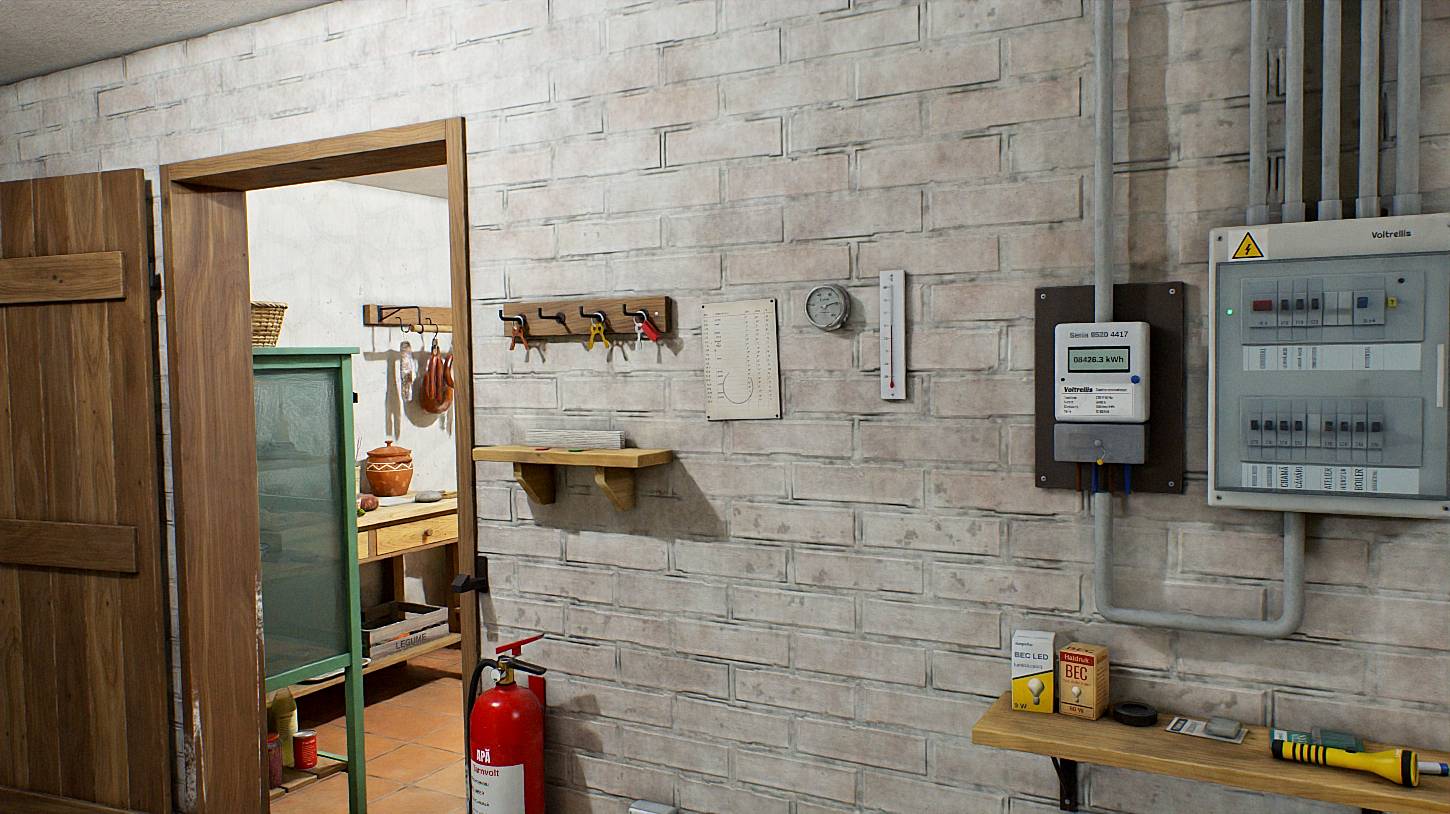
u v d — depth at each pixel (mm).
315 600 3500
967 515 1782
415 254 5304
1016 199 1714
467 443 2292
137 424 2750
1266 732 1548
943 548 1805
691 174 2005
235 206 2903
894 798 1871
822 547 1916
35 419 2884
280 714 3361
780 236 1922
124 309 2745
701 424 2022
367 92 2402
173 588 2840
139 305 2726
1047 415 1695
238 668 2925
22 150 3079
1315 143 1509
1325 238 1442
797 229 1905
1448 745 1469
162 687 2780
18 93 3075
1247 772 1408
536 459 2062
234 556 2911
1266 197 1544
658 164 2038
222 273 2871
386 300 5141
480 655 2322
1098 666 1614
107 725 2847
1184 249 1598
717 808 2050
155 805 2799
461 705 4548
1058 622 1718
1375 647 1506
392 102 2364
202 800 2834
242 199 2922
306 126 2502
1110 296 1617
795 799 1968
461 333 2284
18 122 3082
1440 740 1473
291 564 3177
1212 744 1505
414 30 2322
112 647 2825
